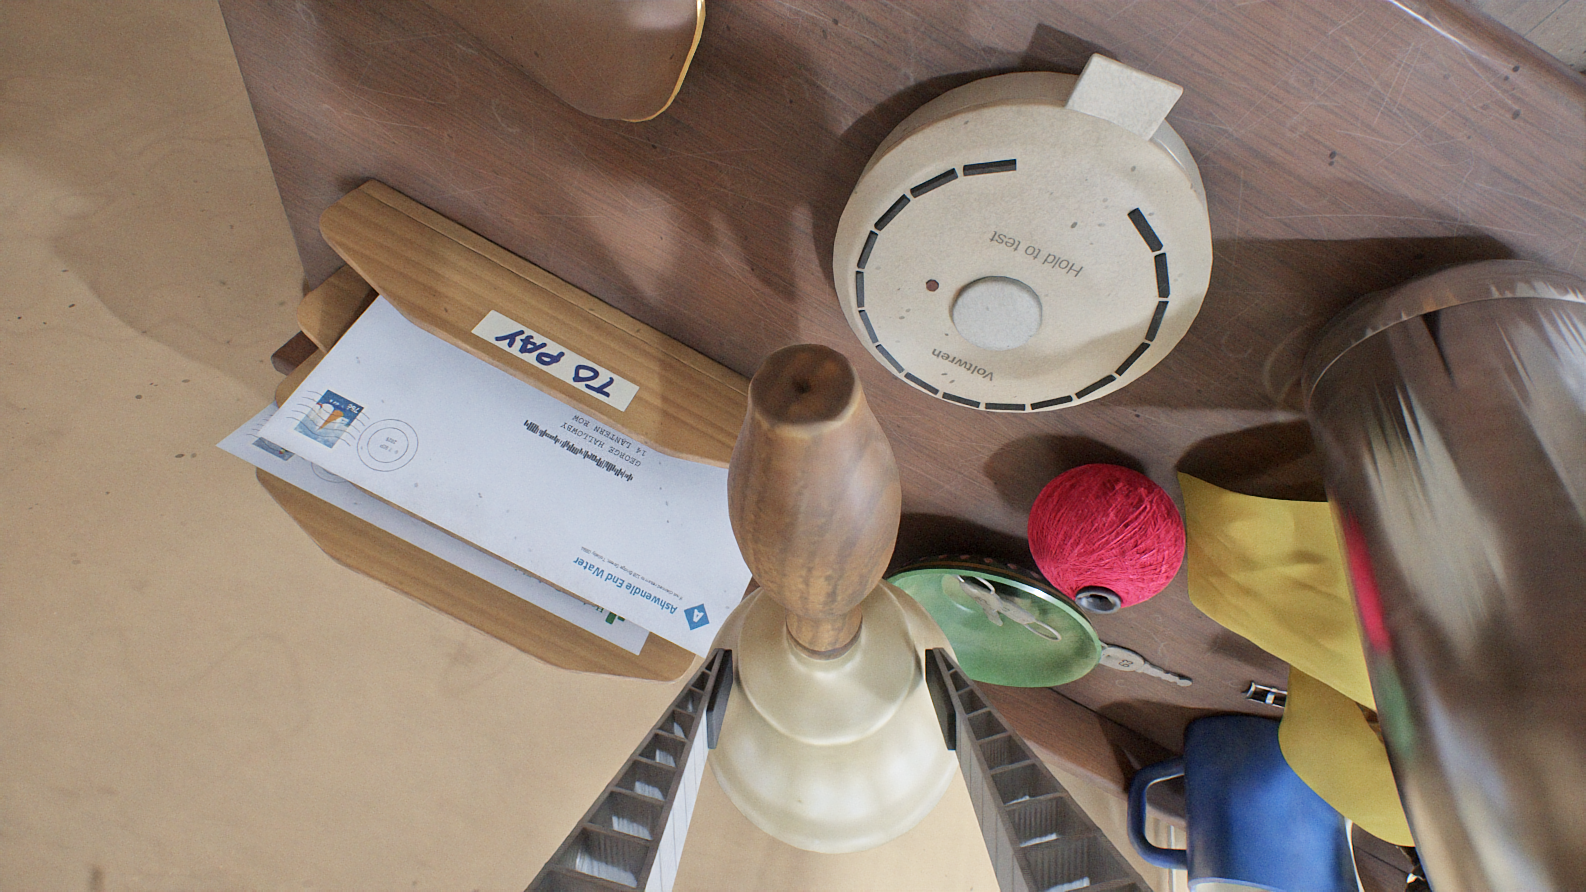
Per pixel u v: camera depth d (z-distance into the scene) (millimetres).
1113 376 217
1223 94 181
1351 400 183
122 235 452
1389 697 144
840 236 222
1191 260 186
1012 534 352
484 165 289
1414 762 134
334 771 343
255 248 481
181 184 487
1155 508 258
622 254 300
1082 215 181
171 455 393
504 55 203
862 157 229
